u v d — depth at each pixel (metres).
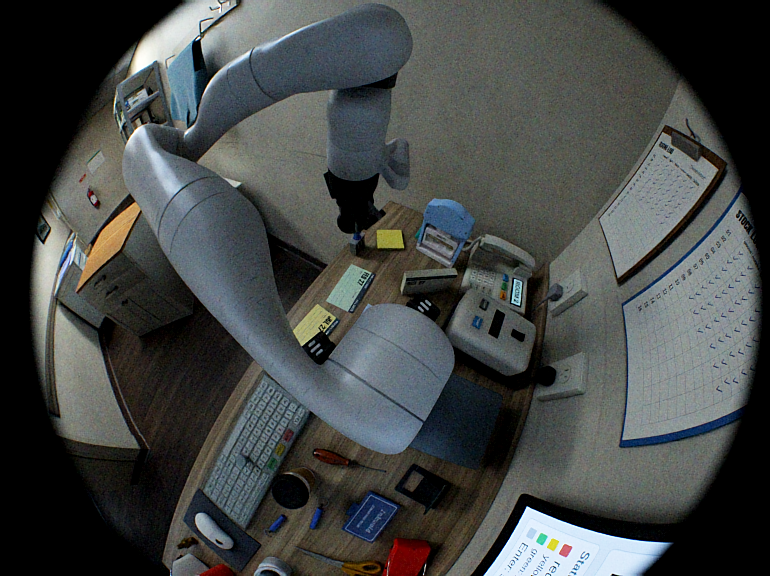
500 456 0.337
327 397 0.111
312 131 0.588
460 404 0.328
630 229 0.231
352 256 0.576
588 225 0.411
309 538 0.240
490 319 0.383
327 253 1.247
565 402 0.280
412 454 0.364
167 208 0.093
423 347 0.137
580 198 0.380
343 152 0.198
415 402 0.126
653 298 0.157
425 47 0.261
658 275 0.160
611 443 0.144
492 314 0.389
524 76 0.234
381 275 0.556
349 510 0.280
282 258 1.455
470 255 0.612
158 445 0.640
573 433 0.222
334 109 0.147
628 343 0.186
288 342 0.121
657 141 0.117
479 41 0.206
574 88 0.191
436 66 0.298
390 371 0.126
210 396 0.930
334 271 0.547
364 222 0.362
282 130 0.619
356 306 0.505
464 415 0.319
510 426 0.373
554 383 0.311
